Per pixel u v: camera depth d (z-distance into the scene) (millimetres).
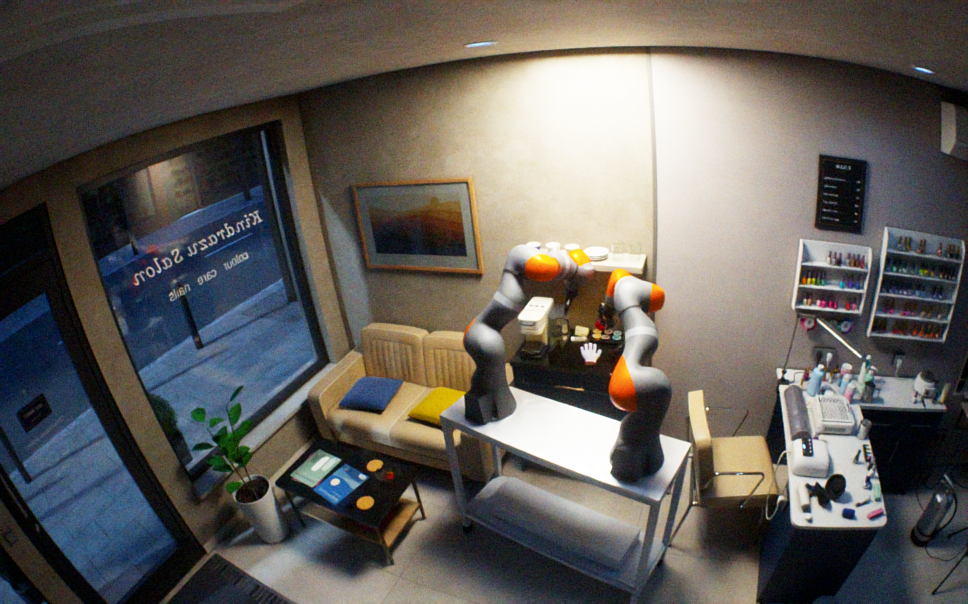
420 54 1872
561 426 2224
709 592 2121
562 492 3013
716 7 845
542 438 2165
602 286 2906
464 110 2754
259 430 3150
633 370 1782
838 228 2139
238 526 2866
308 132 3257
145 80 737
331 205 3459
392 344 3555
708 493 2247
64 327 1772
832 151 1998
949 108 1432
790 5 678
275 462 3273
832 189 2072
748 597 2016
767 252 2396
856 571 1884
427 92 2787
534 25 1262
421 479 3257
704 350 2804
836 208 2102
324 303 3709
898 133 1757
